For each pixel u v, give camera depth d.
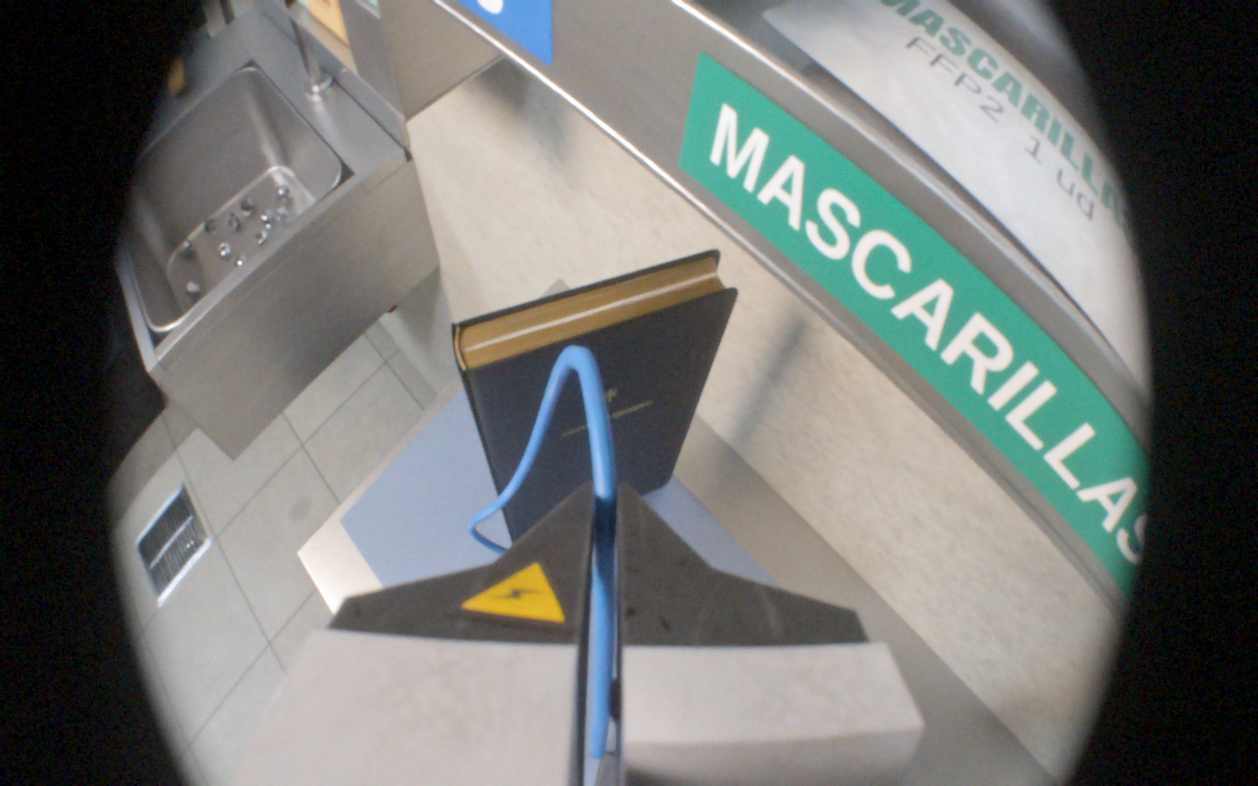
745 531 0.458
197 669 1.083
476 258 0.701
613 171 0.399
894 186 0.090
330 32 0.346
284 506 1.289
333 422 1.407
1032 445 0.095
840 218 0.102
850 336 0.117
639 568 0.080
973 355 0.095
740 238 0.126
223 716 1.053
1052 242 0.110
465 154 0.559
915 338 0.104
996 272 0.084
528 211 0.528
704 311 0.265
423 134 0.608
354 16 0.280
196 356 0.523
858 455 0.374
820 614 0.069
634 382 0.291
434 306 0.992
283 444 1.360
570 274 0.537
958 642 0.399
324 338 0.690
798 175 0.104
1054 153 0.125
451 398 0.480
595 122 0.139
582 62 0.130
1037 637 0.327
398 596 0.069
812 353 0.353
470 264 0.730
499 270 0.666
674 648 0.061
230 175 0.772
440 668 0.056
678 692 0.056
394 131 0.638
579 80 0.134
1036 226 0.111
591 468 0.360
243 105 0.735
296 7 0.361
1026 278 0.080
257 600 1.180
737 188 0.117
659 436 0.368
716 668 0.058
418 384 1.489
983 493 0.305
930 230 0.089
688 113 0.115
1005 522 0.302
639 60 0.117
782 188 0.108
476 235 0.658
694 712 0.054
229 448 0.627
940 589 0.383
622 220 0.425
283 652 1.141
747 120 0.105
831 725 0.052
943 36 0.143
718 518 0.460
